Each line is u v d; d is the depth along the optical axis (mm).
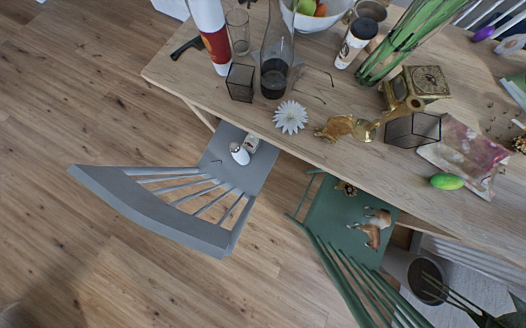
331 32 487
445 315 720
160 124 1205
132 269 954
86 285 932
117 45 1403
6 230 1007
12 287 927
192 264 962
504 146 392
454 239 504
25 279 938
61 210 1040
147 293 922
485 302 636
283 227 1018
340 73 447
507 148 390
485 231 341
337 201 628
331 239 592
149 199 272
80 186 1081
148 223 216
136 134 1182
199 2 262
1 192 1068
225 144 688
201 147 1158
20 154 1138
